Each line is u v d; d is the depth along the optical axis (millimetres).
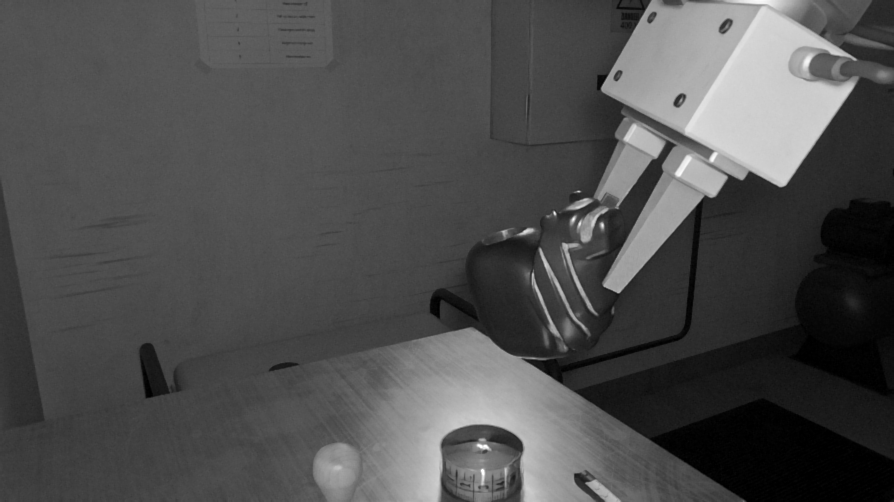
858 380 2495
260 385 672
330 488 417
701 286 2442
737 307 2573
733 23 258
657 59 310
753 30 245
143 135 1442
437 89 1752
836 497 1850
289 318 1700
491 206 1918
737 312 2580
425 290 1877
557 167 2000
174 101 1456
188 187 1511
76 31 1341
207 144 1509
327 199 1676
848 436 2153
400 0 1649
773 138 260
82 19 1341
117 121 1412
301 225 1659
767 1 272
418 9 1676
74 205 1410
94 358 1498
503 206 1939
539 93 1684
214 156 1523
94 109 1387
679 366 2485
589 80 1750
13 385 1064
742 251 2509
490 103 1839
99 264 1459
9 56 1298
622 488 507
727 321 2563
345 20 1595
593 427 591
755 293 2607
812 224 2683
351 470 418
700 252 2397
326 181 1664
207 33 1455
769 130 259
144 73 1416
